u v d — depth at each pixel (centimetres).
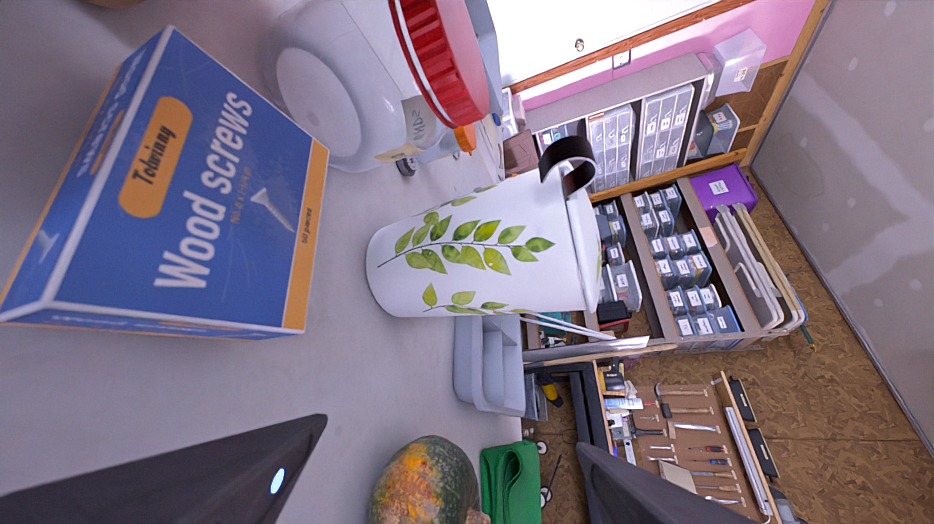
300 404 13.2
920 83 150.3
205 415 10.0
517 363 39.1
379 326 19.1
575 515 233.1
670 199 295.7
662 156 257.2
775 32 203.7
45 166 7.8
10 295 6.2
